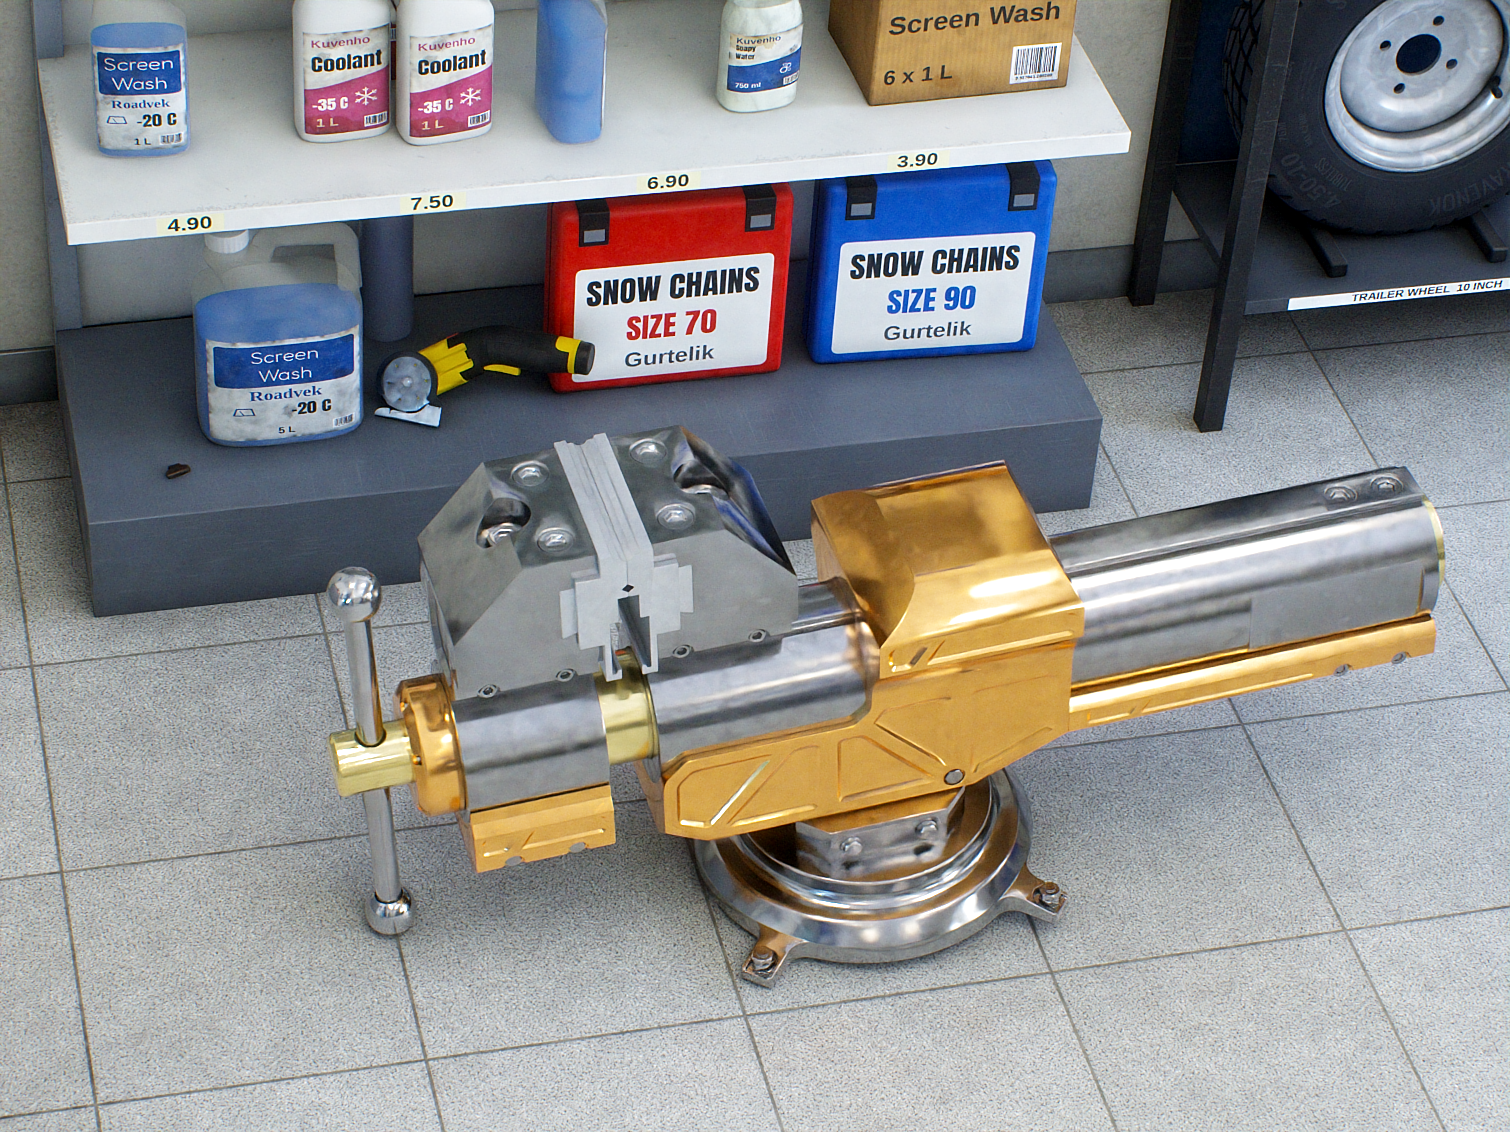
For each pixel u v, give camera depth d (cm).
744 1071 373.0
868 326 438.7
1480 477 456.7
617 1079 371.0
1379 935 393.9
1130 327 475.9
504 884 391.1
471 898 389.1
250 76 412.8
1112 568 377.9
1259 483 452.7
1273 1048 380.2
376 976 379.6
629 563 349.8
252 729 406.8
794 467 430.6
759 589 357.8
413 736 363.6
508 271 451.7
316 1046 371.6
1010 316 442.0
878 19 408.8
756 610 359.5
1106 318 477.1
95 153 399.1
